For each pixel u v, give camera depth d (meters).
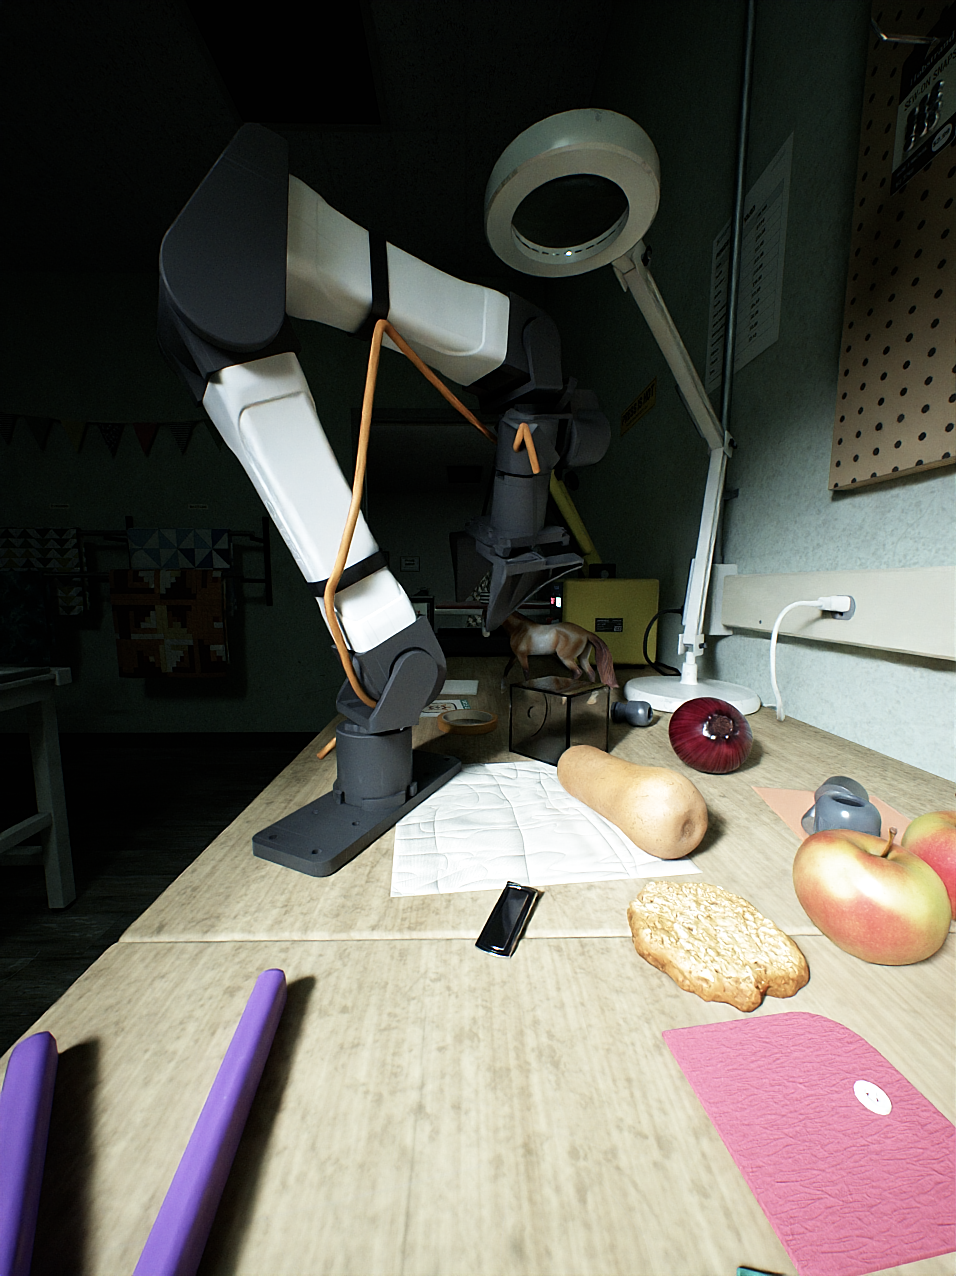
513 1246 0.130
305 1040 0.189
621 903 0.271
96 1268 0.126
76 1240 0.131
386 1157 0.150
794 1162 0.146
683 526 0.999
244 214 0.260
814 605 0.529
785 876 0.296
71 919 1.463
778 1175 0.143
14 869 1.720
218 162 0.251
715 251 0.870
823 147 0.610
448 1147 0.153
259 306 0.268
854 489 0.561
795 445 0.661
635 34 1.278
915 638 0.447
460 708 0.697
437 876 0.294
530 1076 0.175
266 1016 0.181
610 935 0.249
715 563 0.832
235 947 0.237
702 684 0.738
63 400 2.756
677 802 0.295
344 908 0.266
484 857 0.315
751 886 0.286
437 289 0.355
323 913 0.262
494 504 0.472
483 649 1.198
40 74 1.638
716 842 0.336
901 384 0.469
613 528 1.467
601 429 0.468
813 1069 0.174
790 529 0.672
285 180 0.270
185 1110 0.164
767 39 0.722
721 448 0.731
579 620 1.002
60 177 2.054
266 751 2.949
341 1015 0.200
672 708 0.668
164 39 1.533
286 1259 0.128
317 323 2.728
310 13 1.456
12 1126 0.143
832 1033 0.189
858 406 0.521
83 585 2.710
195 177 2.054
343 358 2.753
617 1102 0.166
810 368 0.633
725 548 0.838
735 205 0.768
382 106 1.733
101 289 2.687
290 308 0.331
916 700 0.485
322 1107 0.165
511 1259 0.128
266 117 1.780
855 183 0.560
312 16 1.464
